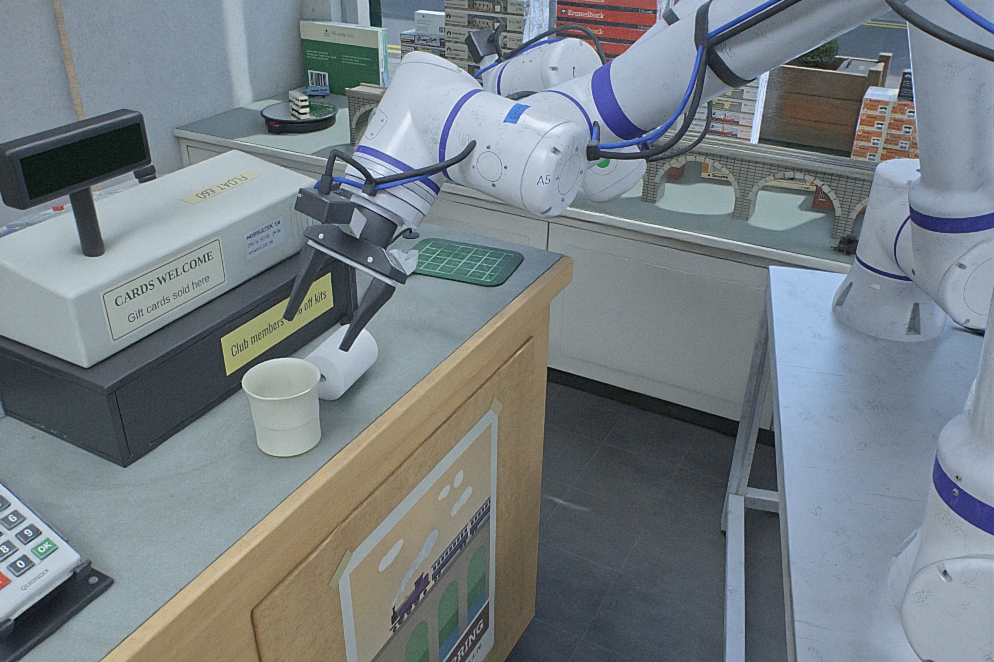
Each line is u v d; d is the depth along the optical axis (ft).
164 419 3.030
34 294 2.799
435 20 9.997
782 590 6.477
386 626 3.795
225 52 10.278
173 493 2.816
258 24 10.641
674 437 8.158
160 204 3.301
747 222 7.535
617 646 6.005
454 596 4.419
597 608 6.306
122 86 9.119
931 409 4.412
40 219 3.500
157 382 2.958
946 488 2.330
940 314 5.041
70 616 2.347
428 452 3.748
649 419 8.411
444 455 3.901
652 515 7.197
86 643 2.280
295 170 9.271
